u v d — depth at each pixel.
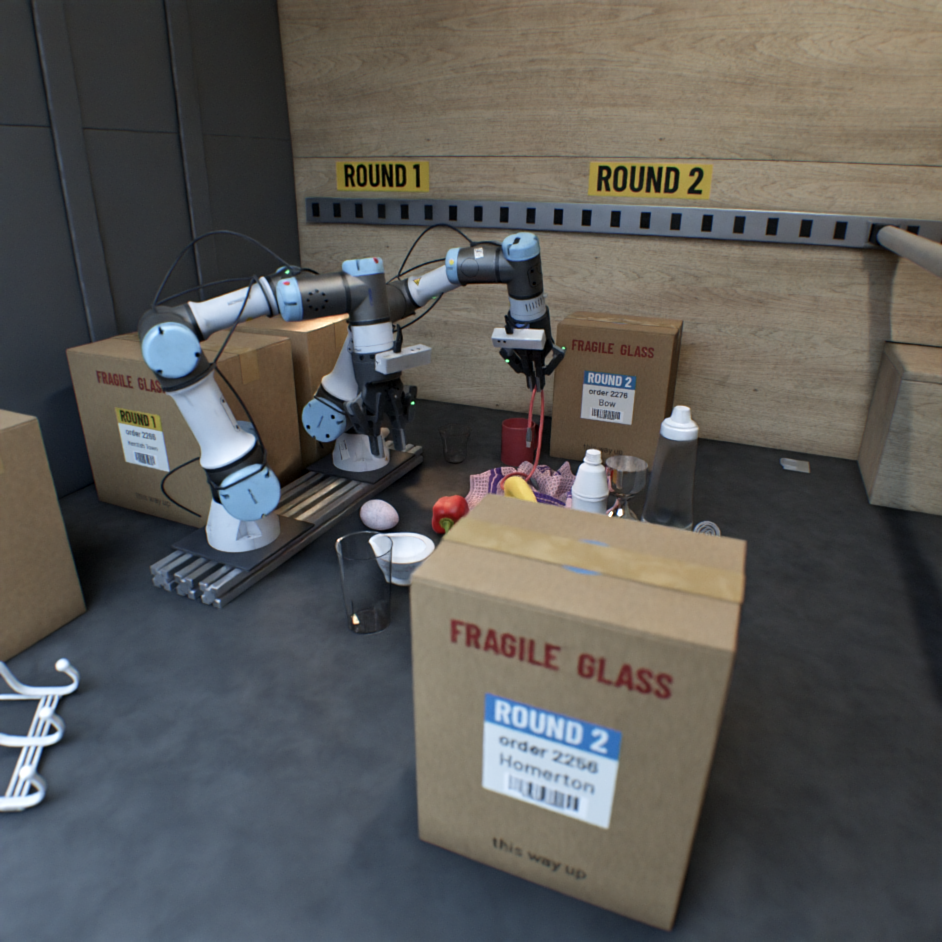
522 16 1.612
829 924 0.629
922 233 1.471
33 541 0.979
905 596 1.148
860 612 1.106
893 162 1.453
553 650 0.556
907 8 1.328
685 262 1.699
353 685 0.942
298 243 2.097
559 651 0.554
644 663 0.526
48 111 1.290
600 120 1.647
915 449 1.403
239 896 0.655
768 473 1.631
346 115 1.885
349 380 1.322
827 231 1.543
